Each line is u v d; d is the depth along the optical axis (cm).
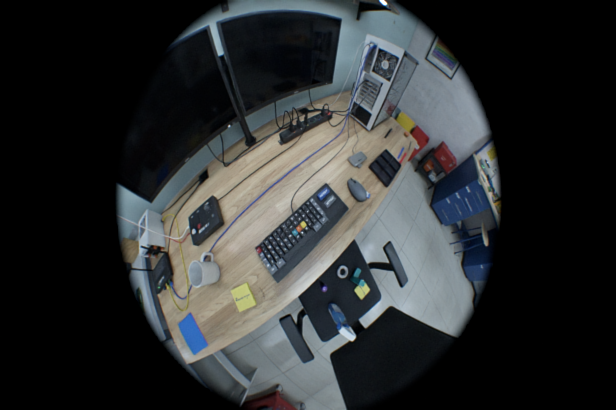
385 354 23.0
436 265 98.7
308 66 38.5
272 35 21.6
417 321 26.2
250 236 39.9
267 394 40.6
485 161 46.7
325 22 24.1
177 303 25.4
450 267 94.9
